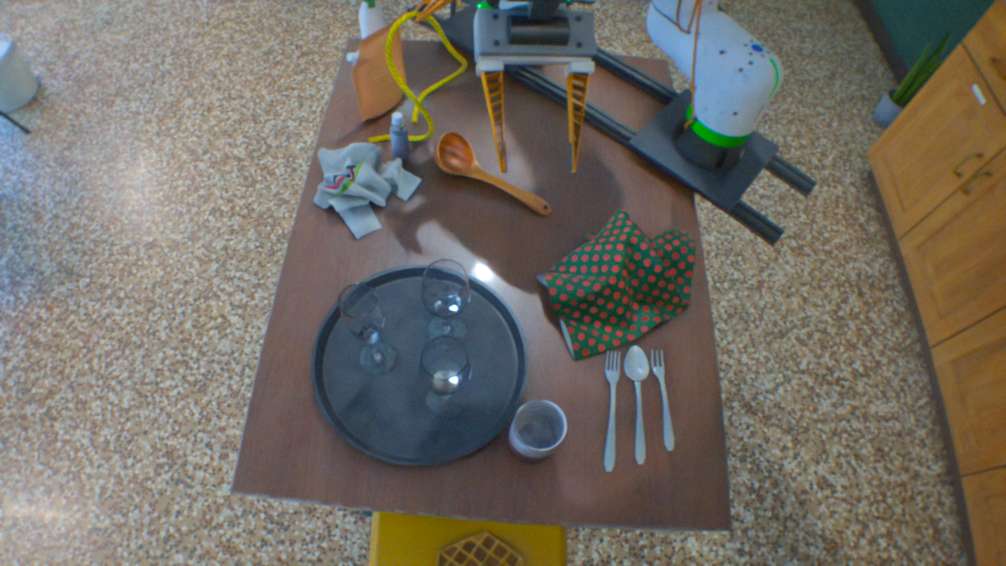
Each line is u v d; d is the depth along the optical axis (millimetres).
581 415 885
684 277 974
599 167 1108
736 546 1473
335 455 858
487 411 885
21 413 1642
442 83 1196
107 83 2335
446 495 832
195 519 1512
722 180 1052
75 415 1642
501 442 867
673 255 970
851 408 1646
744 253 1903
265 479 840
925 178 1677
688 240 980
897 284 1851
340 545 1489
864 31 2541
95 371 1710
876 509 1501
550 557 1048
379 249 1022
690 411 886
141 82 2326
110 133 2186
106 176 2078
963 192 1482
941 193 1601
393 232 1038
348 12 2508
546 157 1119
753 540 1478
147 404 1663
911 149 1746
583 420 882
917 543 1450
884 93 2321
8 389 1678
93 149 2148
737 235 1937
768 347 1743
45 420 1633
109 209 2003
